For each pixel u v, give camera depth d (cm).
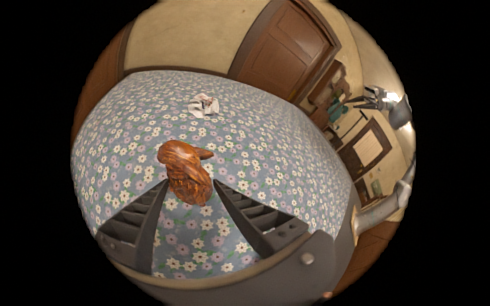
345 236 18.6
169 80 32.1
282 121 48.0
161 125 18.4
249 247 11.8
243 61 65.3
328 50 57.4
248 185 19.1
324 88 95.3
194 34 35.1
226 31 40.3
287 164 28.3
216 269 7.8
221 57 58.9
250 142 27.2
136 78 24.3
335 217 23.0
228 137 24.9
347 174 60.2
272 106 57.2
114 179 7.7
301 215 19.1
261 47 61.7
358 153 183.6
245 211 6.7
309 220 18.9
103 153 7.5
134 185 9.8
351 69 74.3
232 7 20.8
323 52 63.1
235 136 26.2
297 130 50.6
